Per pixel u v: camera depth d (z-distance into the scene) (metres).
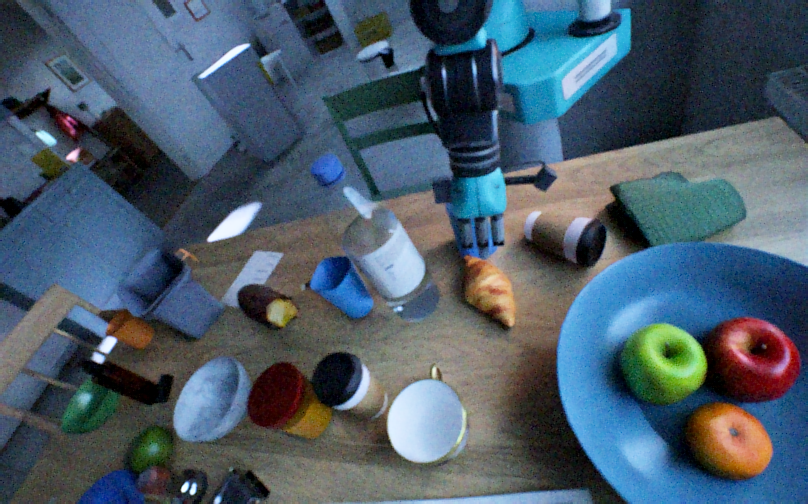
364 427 0.466
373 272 0.458
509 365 0.447
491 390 0.435
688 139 0.564
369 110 1.120
